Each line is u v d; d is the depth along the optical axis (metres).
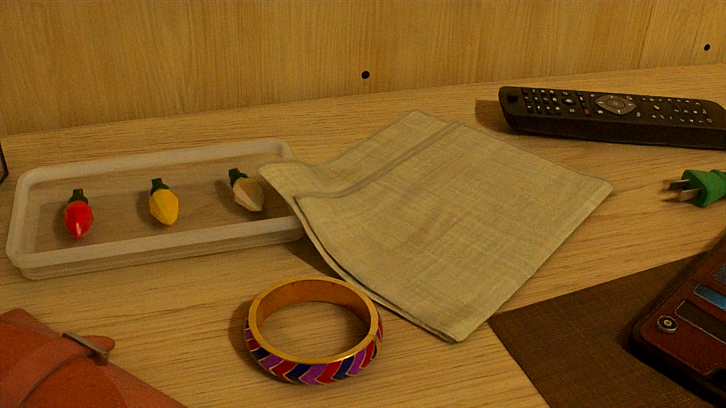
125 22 0.530
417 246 0.439
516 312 0.401
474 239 0.447
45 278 0.406
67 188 0.482
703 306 0.390
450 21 0.608
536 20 0.631
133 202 0.472
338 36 0.587
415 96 0.607
